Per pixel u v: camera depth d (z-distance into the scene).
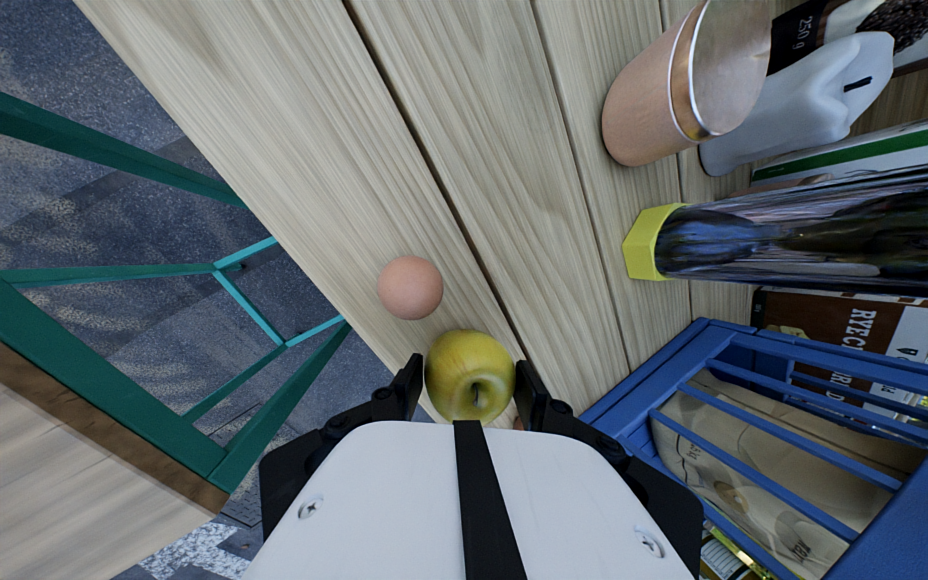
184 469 0.142
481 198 0.150
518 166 0.152
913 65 0.146
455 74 0.126
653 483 0.069
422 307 0.104
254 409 0.903
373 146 0.125
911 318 0.193
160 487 0.129
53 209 0.595
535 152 0.152
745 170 0.221
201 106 0.101
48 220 0.598
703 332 0.245
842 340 0.237
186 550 0.972
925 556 0.097
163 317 0.734
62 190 0.591
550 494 0.051
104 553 0.129
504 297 0.177
